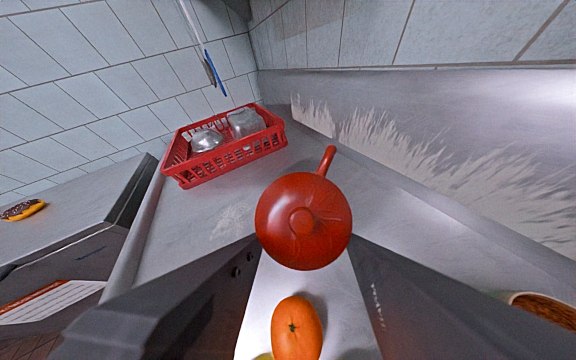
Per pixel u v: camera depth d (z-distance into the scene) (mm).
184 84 700
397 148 283
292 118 650
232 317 65
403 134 262
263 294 232
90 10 475
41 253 392
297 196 93
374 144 327
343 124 385
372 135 320
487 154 184
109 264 527
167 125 774
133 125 710
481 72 171
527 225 181
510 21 145
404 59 231
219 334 55
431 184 259
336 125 411
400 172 302
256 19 574
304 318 160
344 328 188
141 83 633
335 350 176
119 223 451
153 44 580
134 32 541
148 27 548
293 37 434
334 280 226
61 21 465
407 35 215
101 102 614
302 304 175
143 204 431
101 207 464
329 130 450
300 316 161
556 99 134
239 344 197
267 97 813
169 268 298
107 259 509
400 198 303
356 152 391
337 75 347
